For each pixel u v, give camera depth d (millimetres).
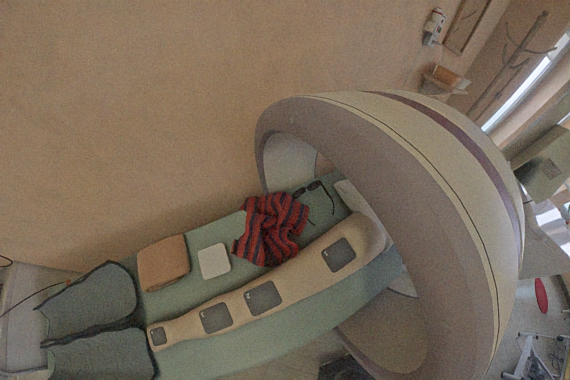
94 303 312
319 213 567
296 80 383
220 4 168
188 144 400
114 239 524
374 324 342
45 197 205
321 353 687
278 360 671
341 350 686
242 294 338
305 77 384
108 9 86
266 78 346
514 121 565
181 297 399
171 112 302
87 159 244
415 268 73
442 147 79
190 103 311
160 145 353
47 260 323
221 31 212
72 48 90
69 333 202
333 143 114
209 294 412
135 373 222
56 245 321
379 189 87
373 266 452
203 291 416
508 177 80
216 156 491
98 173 290
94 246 475
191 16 166
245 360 308
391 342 235
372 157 87
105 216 406
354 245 375
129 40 144
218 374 277
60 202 250
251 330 359
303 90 422
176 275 401
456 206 55
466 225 50
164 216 598
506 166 88
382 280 423
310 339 344
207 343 328
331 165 950
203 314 311
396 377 124
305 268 355
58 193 232
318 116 123
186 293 408
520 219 64
